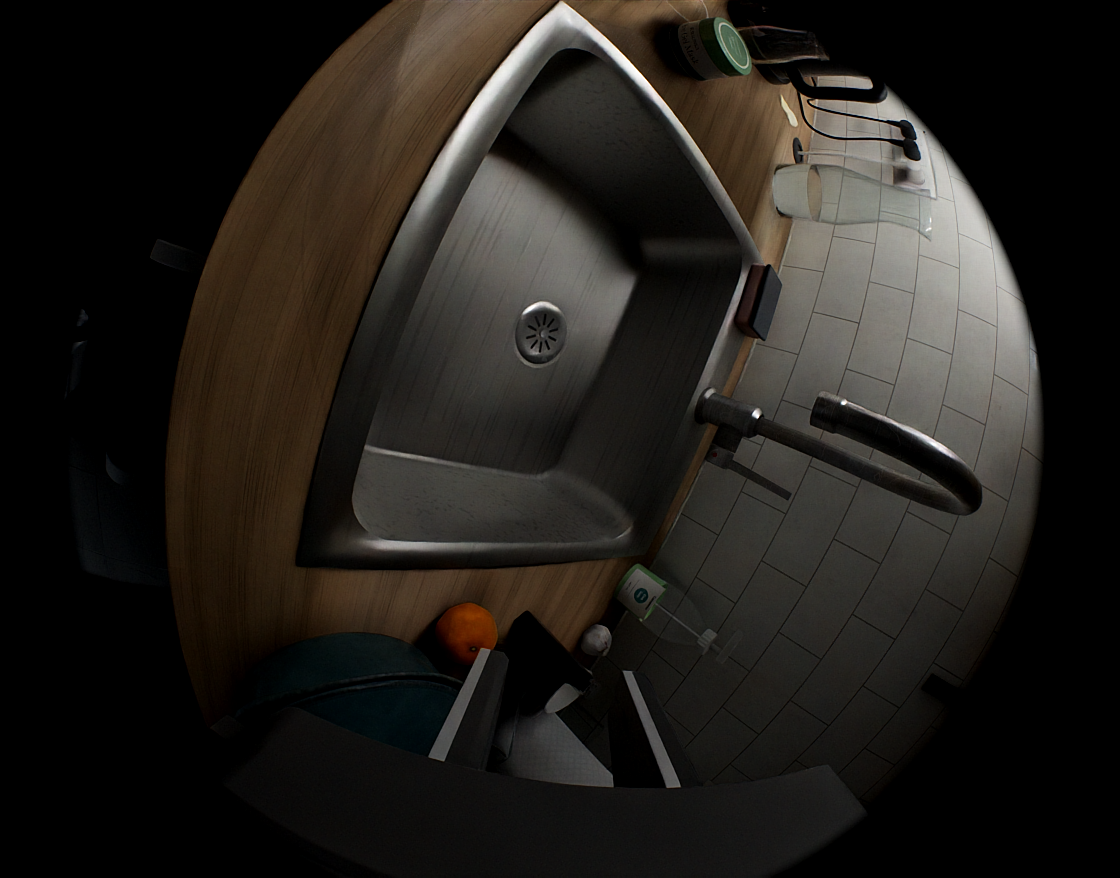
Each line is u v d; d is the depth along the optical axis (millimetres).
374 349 202
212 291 133
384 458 382
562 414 545
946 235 286
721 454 438
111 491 562
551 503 492
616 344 542
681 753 58
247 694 172
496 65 163
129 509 620
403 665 237
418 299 353
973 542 251
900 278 357
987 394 256
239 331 151
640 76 221
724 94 286
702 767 422
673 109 259
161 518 708
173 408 137
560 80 233
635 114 254
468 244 361
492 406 463
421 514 315
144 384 489
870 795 216
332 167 145
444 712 246
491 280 395
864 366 396
